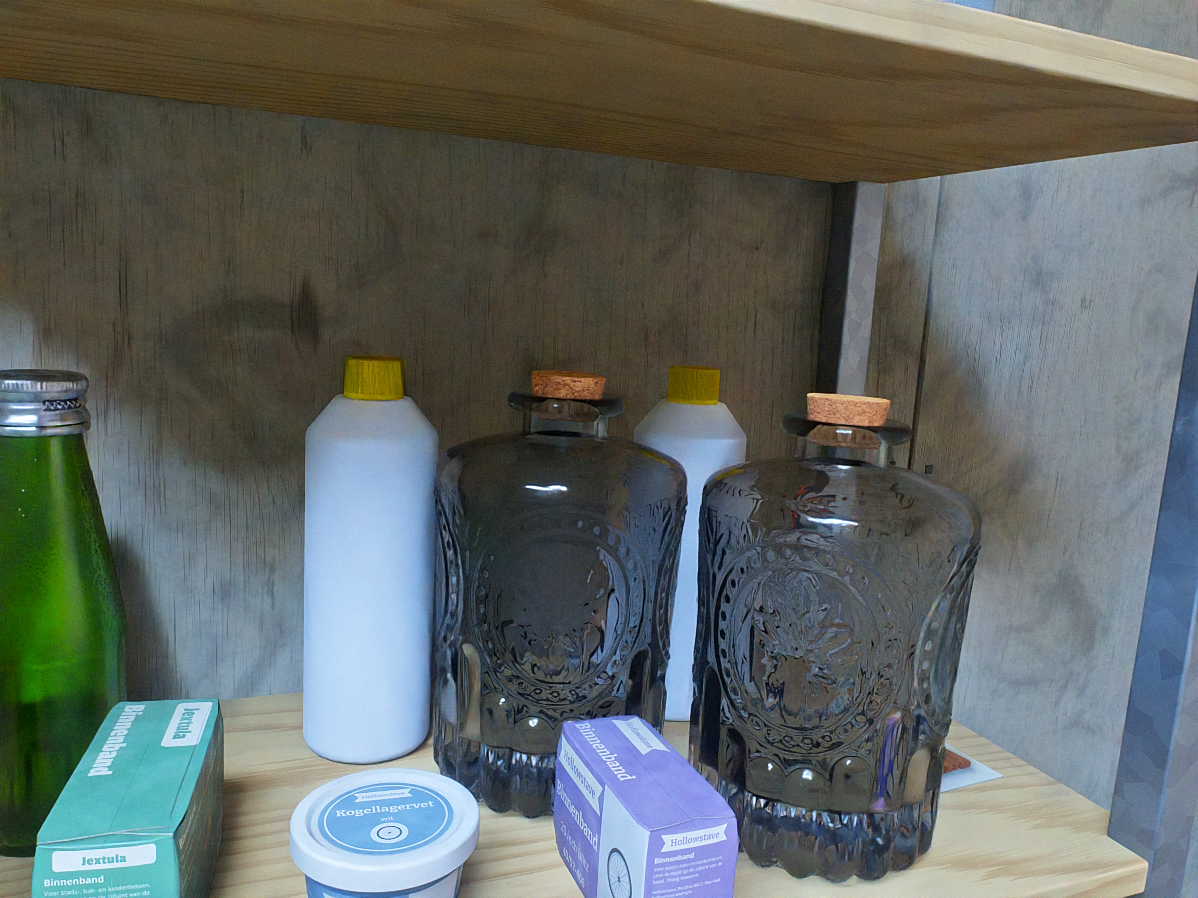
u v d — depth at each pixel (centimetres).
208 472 51.6
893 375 68.5
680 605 52.4
